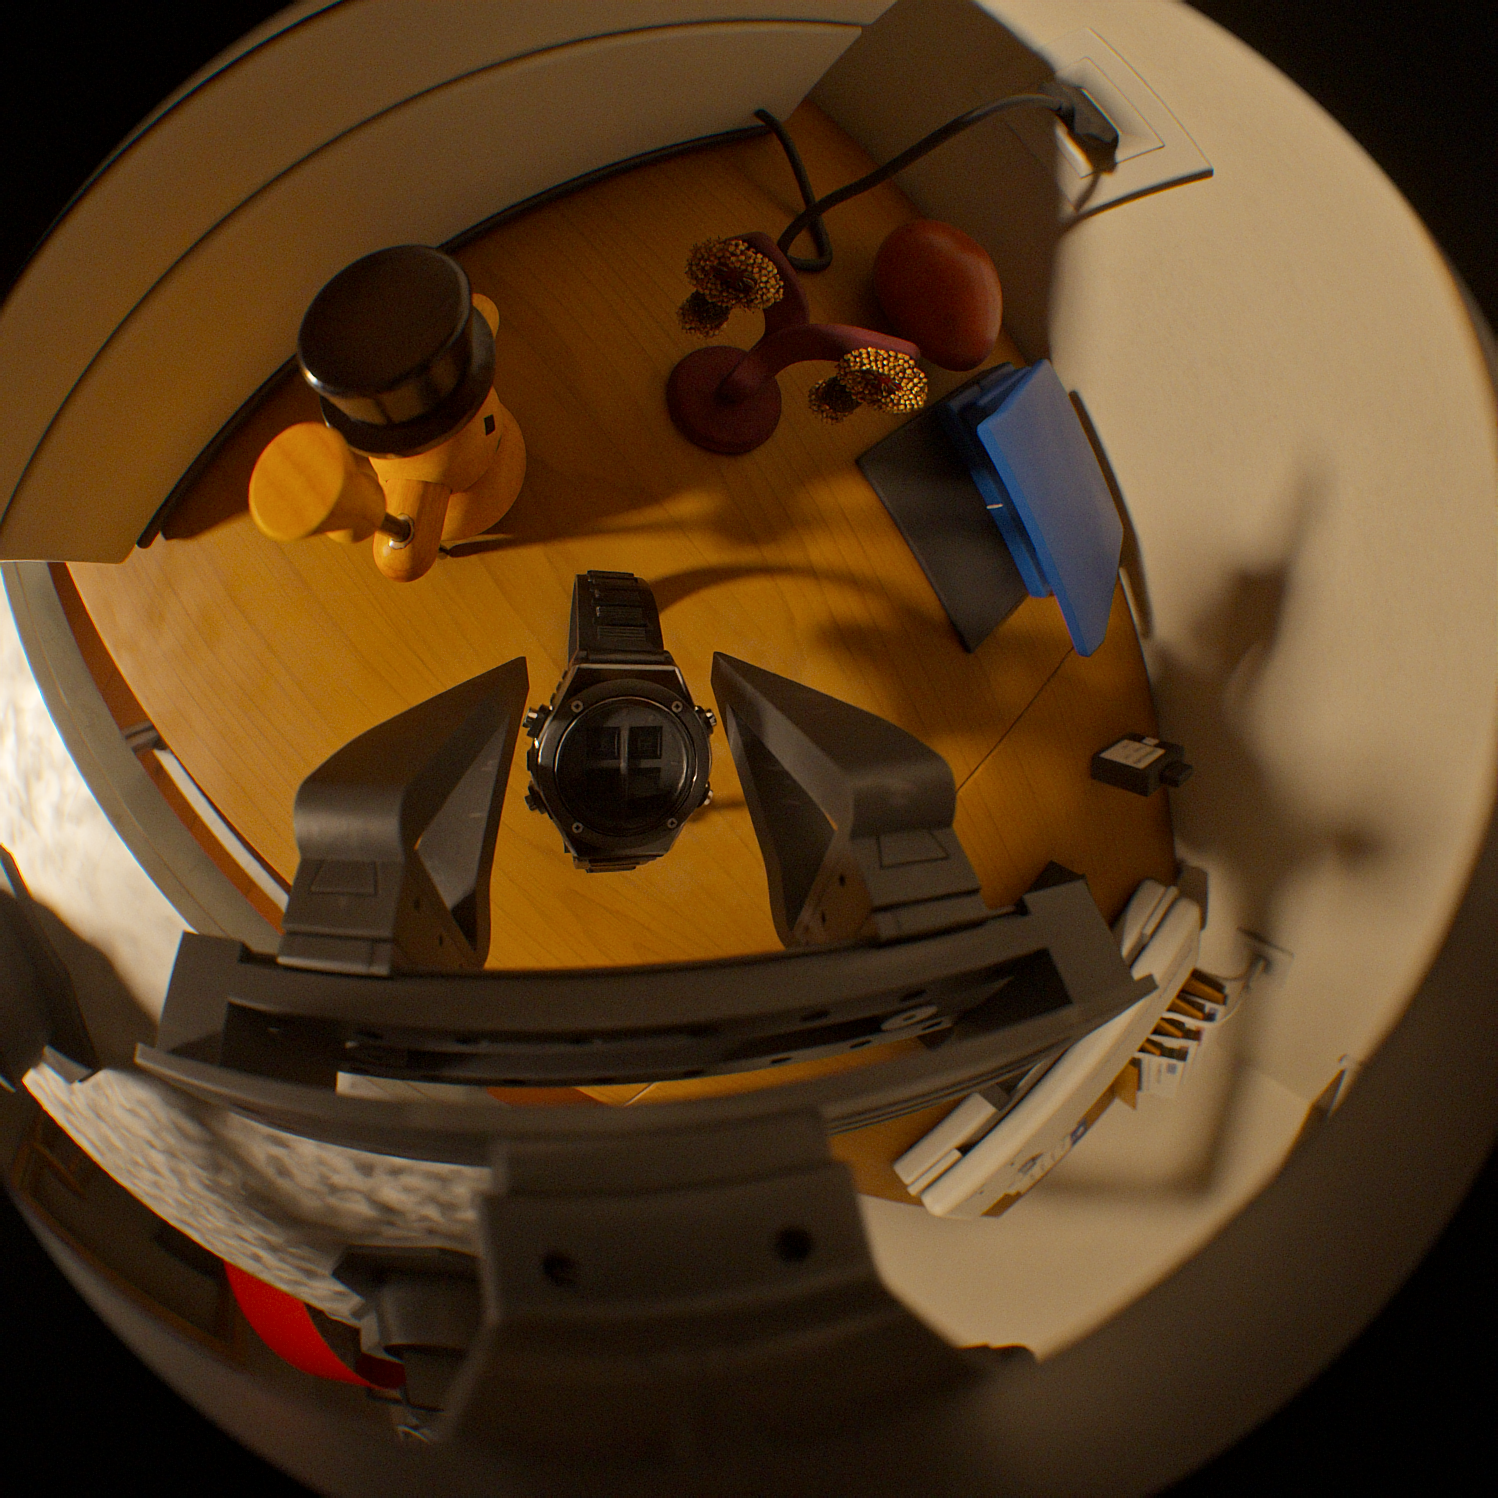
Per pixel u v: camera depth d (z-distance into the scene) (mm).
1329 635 173
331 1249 203
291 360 112
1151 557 271
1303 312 77
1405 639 118
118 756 148
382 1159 211
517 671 126
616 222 151
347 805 63
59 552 56
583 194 141
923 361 215
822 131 161
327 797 63
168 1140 141
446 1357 170
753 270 101
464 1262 239
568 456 174
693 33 59
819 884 92
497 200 113
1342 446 104
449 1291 221
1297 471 139
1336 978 261
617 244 155
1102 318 178
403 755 75
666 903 228
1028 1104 326
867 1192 368
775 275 104
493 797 110
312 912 57
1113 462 247
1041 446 162
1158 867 419
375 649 164
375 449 76
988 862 301
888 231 190
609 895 217
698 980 63
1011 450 152
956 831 283
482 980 60
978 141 130
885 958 67
